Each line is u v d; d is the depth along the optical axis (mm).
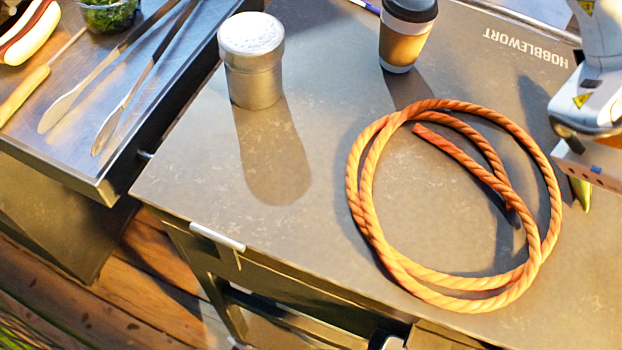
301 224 440
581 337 386
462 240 438
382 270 419
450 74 559
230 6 691
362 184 453
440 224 447
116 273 1362
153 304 1318
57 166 521
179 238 547
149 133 586
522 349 381
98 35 649
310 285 490
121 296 1324
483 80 558
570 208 463
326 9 616
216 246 475
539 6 842
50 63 604
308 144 491
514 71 572
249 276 555
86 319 1274
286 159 479
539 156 485
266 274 517
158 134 610
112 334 1260
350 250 428
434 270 420
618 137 306
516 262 427
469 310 391
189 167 469
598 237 445
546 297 408
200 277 688
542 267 425
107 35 649
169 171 465
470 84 552
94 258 1210
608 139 311
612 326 391
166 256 1404
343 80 543
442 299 393
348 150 489
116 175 544
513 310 401
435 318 396
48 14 618
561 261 429
